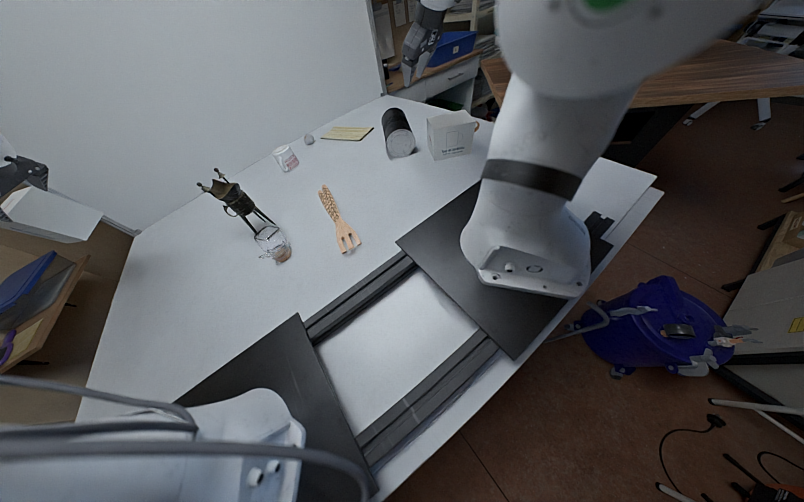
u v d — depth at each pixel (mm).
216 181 509
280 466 223
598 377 870
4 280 849
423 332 352
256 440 208
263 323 426
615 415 785
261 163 909
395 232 494
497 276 327
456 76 1303
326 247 514
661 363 655
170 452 83
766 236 1023
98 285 1221
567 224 252
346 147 805
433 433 270
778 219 973
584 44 71
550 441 789
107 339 494
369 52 911
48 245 1021
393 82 1207
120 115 591
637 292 718
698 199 1245
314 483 228
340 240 498
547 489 712
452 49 1202
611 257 353
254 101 785
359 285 387
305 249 525
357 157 738
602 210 409
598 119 156
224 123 771
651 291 708
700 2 52
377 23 1260
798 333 537
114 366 439
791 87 509
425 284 403
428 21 352
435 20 350
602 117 155
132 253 724
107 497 109
